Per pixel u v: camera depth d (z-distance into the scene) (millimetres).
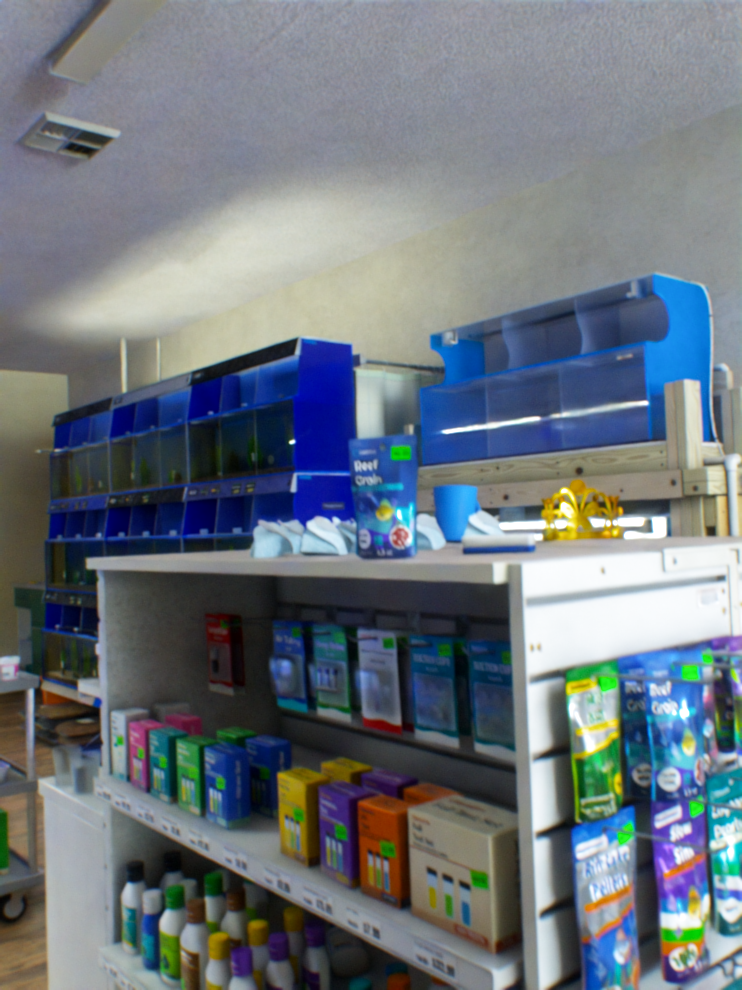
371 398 4120
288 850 1215
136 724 1581
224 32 2670
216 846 1303
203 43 2726
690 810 1009
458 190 4009
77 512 6251
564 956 905
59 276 5107
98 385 7691
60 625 6139
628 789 962
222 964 1383
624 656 968
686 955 965
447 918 976
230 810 1342
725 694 1080
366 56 2836
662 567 1046
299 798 1191
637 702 971
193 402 4673
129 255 4770
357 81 2993
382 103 3156
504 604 1417
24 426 7965
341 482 4038
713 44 2840
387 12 2597
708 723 1028
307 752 1784
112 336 6698
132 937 1606
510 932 937
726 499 2867
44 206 4019
